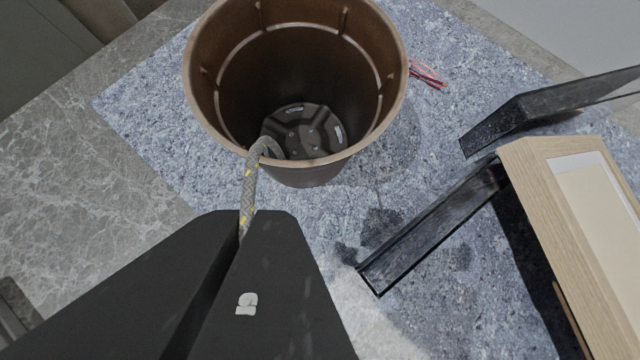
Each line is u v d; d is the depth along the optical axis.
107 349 0.052
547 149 0.222
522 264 0.312
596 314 0.183
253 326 0.056
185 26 0.394
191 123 0.352
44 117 0.352
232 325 0.056
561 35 0.368
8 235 0.311
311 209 0.324
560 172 0.229
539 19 0.372
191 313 0.062
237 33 0.233
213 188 0.329
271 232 0.086
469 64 0.384
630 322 0.197
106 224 0.316
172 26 0.394
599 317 0.182
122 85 0.365
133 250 0.309
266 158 0.174
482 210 0.328
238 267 0.072
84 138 0.345
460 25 0.402
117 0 0.996
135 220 0.318
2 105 0.684
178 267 0.072
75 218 0.318
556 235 0.197
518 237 0.320
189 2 0.406
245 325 0.056
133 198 0.325
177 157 0.339
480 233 0.320
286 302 0.062
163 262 0.074
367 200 0.329
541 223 0.204
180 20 0.397
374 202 0.328
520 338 0.291
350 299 0.298
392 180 0.336
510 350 0.288
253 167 0.101
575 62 0.380
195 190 0.328
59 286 0.298
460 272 0.308
